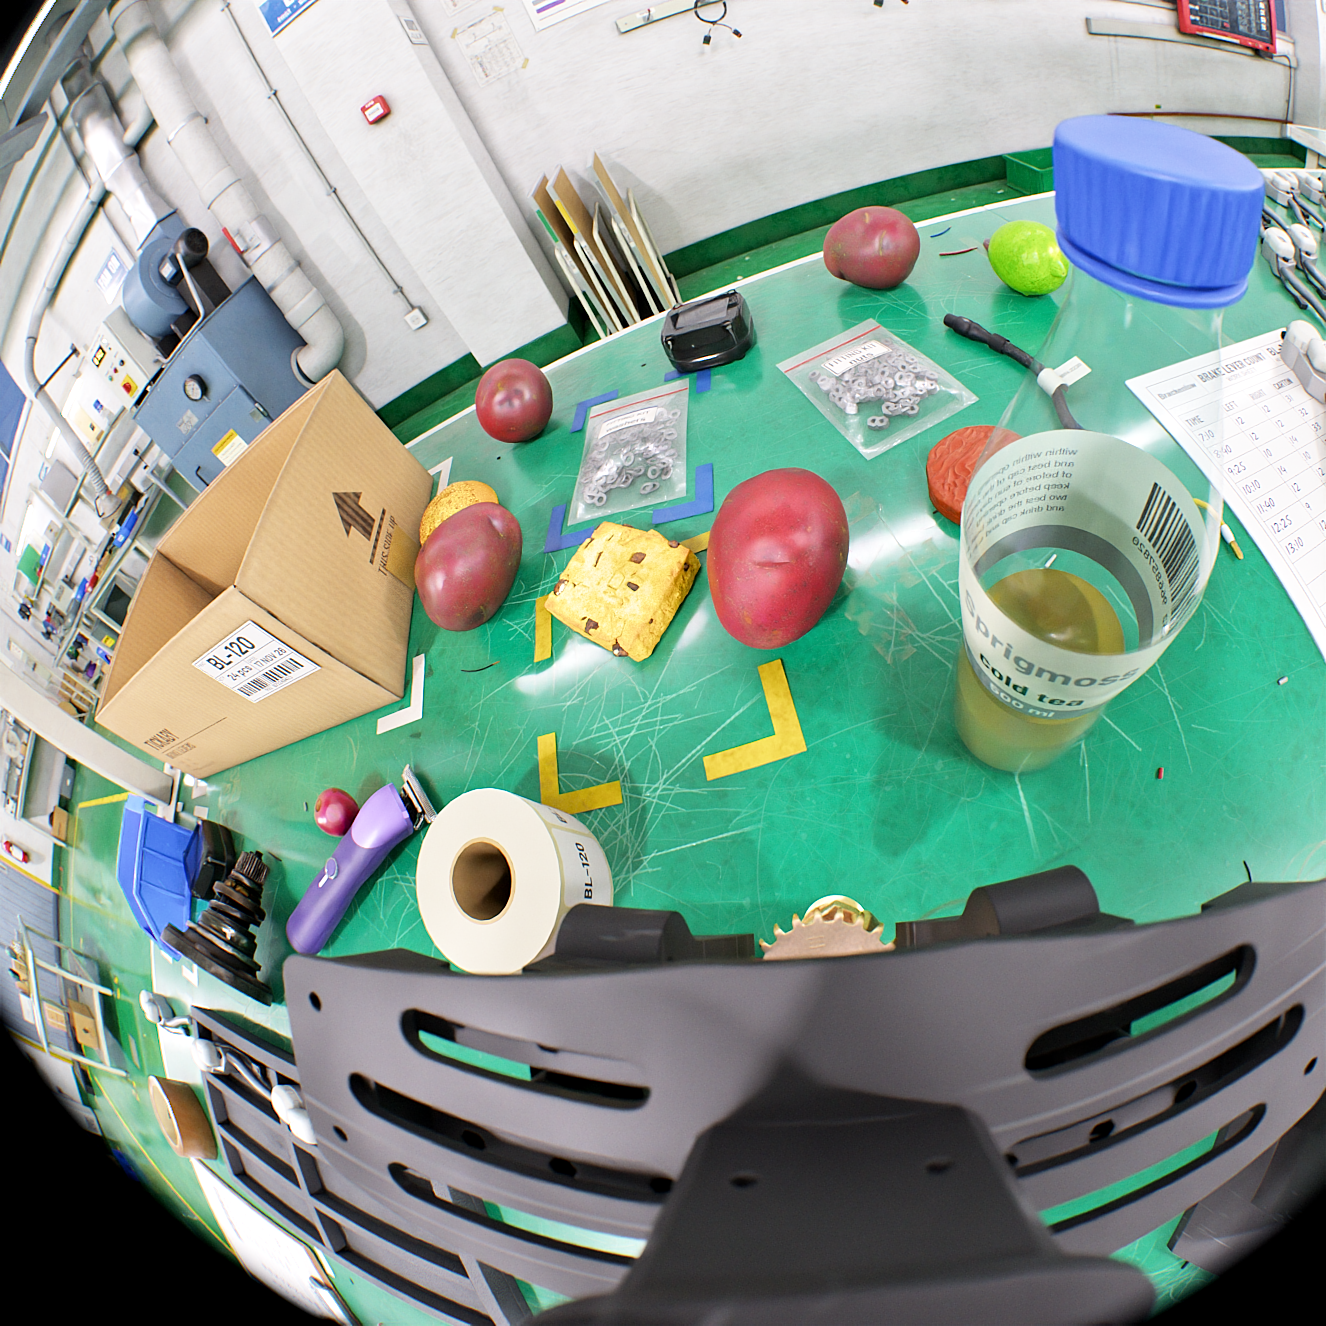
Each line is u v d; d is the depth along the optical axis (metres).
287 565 0.265
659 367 0.463
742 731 0.253
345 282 1.937
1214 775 0.161
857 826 0.210
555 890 0.186
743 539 0.237
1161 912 0.139
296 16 0.834
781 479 0.246
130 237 1.183
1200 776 0.164
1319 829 0.118
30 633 2.371
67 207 0.779
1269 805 0.139
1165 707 0.188
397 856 0.258
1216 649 0.190
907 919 0.179
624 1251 0.088
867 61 1.734
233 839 0.299
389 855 0.260
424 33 1.261
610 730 0.274
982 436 0.292
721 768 0.244
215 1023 0.160
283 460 0.401
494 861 0.225
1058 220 0.063
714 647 0.285
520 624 0.337
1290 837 0.125
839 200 2.236
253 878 0.247
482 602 0.310
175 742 0.300
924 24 1.596
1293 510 0.203
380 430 0.415
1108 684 0.109
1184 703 0.185
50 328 1.113
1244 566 0.204
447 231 1.734
